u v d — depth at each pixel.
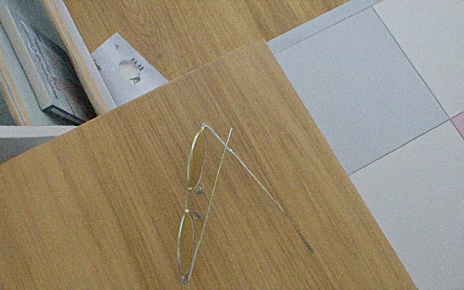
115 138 0.405
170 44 0.957
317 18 0.977
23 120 0.530
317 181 0.397
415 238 0.852
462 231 0.857
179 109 0.413
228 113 0.412
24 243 0.380
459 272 0.837
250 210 0.390
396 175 0.883
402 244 0.849
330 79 0.933
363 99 0.922
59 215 0.386
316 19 0.976
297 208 0.391
